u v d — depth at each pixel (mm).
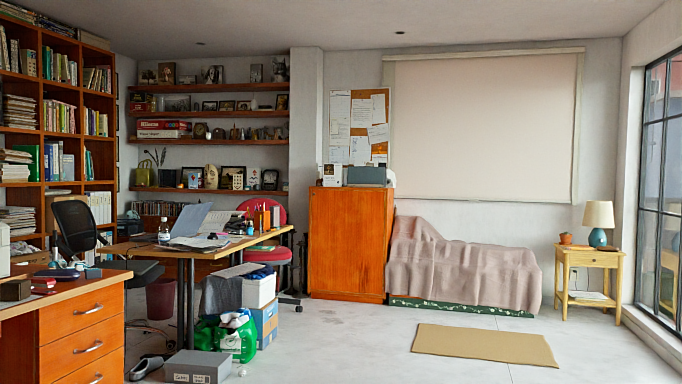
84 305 1867
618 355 3178
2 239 1775
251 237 3125
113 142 4501
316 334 3456
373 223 4225
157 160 5186
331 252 4328
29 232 3666
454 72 4425
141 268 3014
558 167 4252
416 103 4518
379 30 4010
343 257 4303
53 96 4153
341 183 4337
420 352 3132
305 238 4577
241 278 3140
